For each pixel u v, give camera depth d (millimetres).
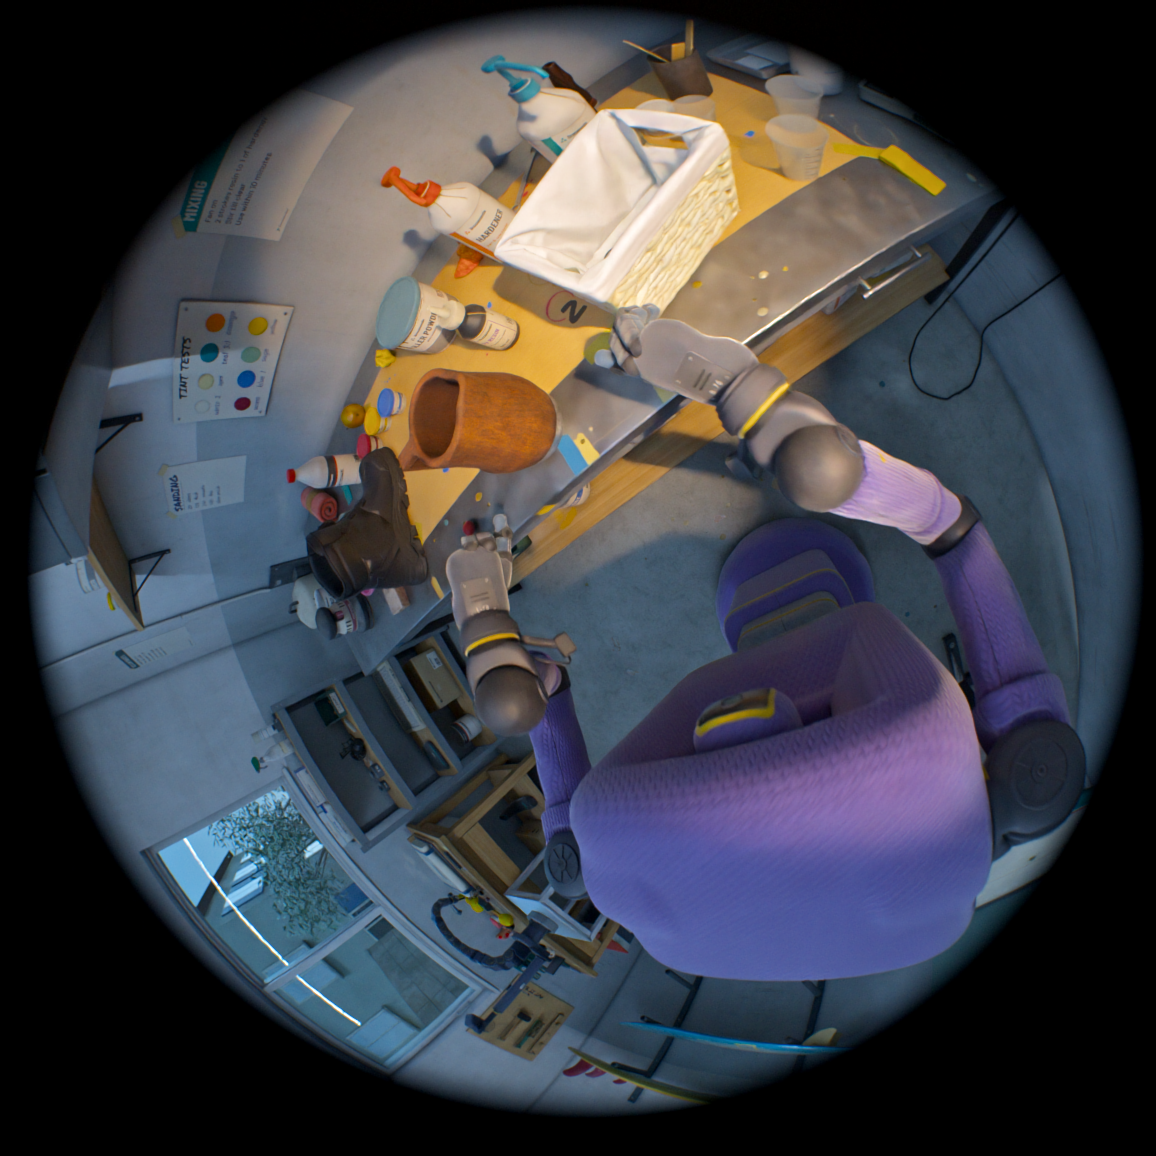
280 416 621
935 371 688
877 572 967
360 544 557
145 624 653
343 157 214
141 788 533
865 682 240
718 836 204
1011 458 591
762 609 790
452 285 484
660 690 1519
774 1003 861
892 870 119
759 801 195
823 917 144
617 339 258
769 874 175
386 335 447
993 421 604
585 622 1635
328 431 789
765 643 534
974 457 684
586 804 299
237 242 220
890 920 105
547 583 1692
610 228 311
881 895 117
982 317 471
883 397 823
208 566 796
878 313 614
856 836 143
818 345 740
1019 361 416
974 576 216
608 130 188
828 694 309
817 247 234
